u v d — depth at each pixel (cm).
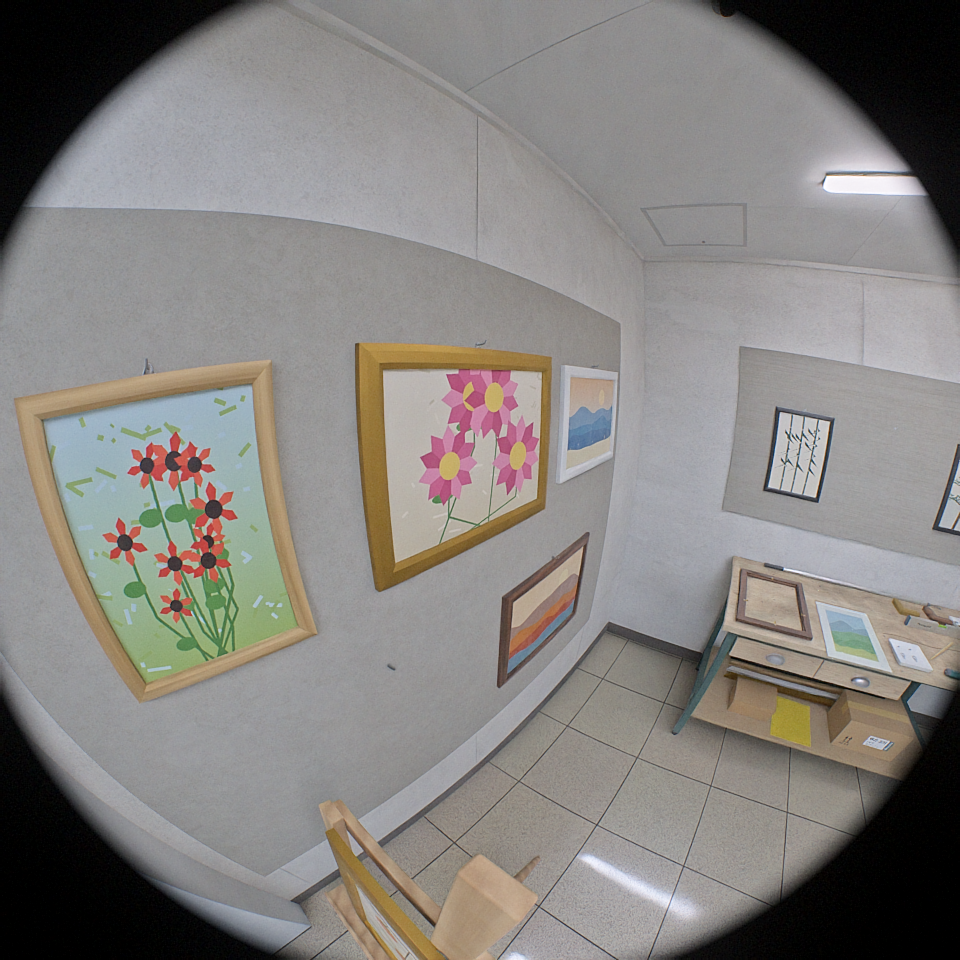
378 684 66.6
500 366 75.8
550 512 110.5
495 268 71.1
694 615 176.3
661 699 153.1
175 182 22.4
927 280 52.9
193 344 31.8
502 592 97.9
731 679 133.1
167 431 30.8
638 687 166.3
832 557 112.3
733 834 63.5
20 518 16.0
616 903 51.5
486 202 65.5
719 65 26.4
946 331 52.8
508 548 95.5
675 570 183.4
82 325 19.4
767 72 23.3
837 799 55.3
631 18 22.6
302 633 49.2
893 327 72.1
